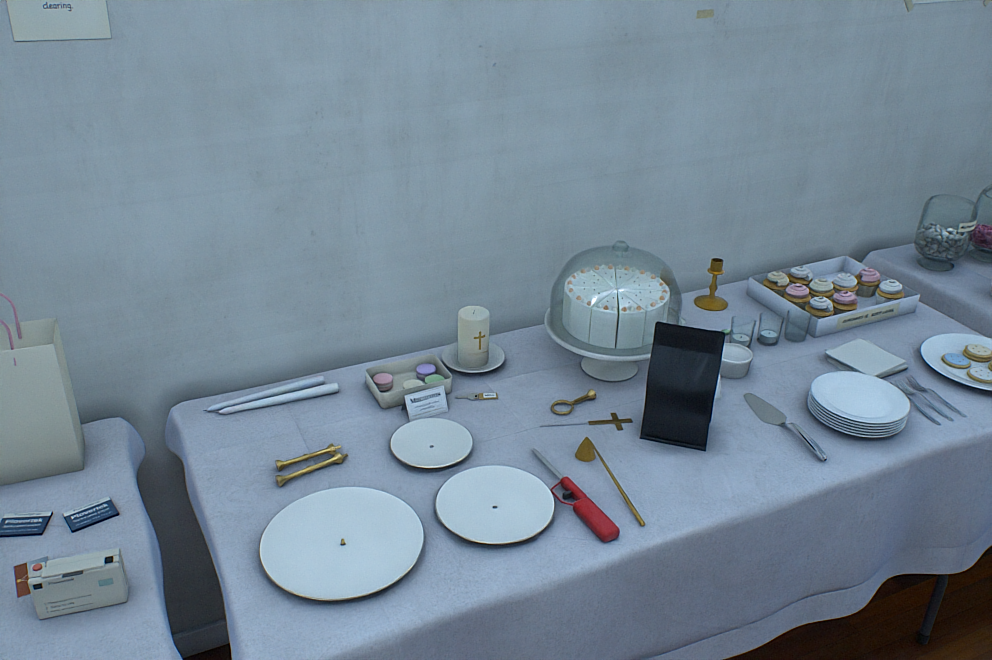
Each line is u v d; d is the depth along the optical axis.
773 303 2.254
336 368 2.045
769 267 2.504
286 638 1.335
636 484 1.660
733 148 2.255
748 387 1.954
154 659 1.298
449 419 1.831
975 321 2.316
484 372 1.990
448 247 2.028
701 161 2.230
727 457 1.736
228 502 1.598
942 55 2.422
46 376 1.559
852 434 1.781
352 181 1.857
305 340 1.978
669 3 1.989
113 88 1.586
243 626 1.353
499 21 1.838
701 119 2.171
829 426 1.832
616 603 1.542
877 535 1.789
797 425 1.785
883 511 1.769
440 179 1.942
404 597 1.409
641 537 1.536
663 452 1.746
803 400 1.913
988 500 1.911
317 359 2.013
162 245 1.748
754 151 2.289
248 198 1.779
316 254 1.896
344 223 1.892
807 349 2.101
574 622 1.498
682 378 1.705
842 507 1.710
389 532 1.529
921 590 2.456
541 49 1.906
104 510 1.566
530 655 1.483
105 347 1.791
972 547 1.945
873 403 1.838
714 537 1.583
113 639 1.328
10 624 1.350
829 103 2.325
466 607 1.397
